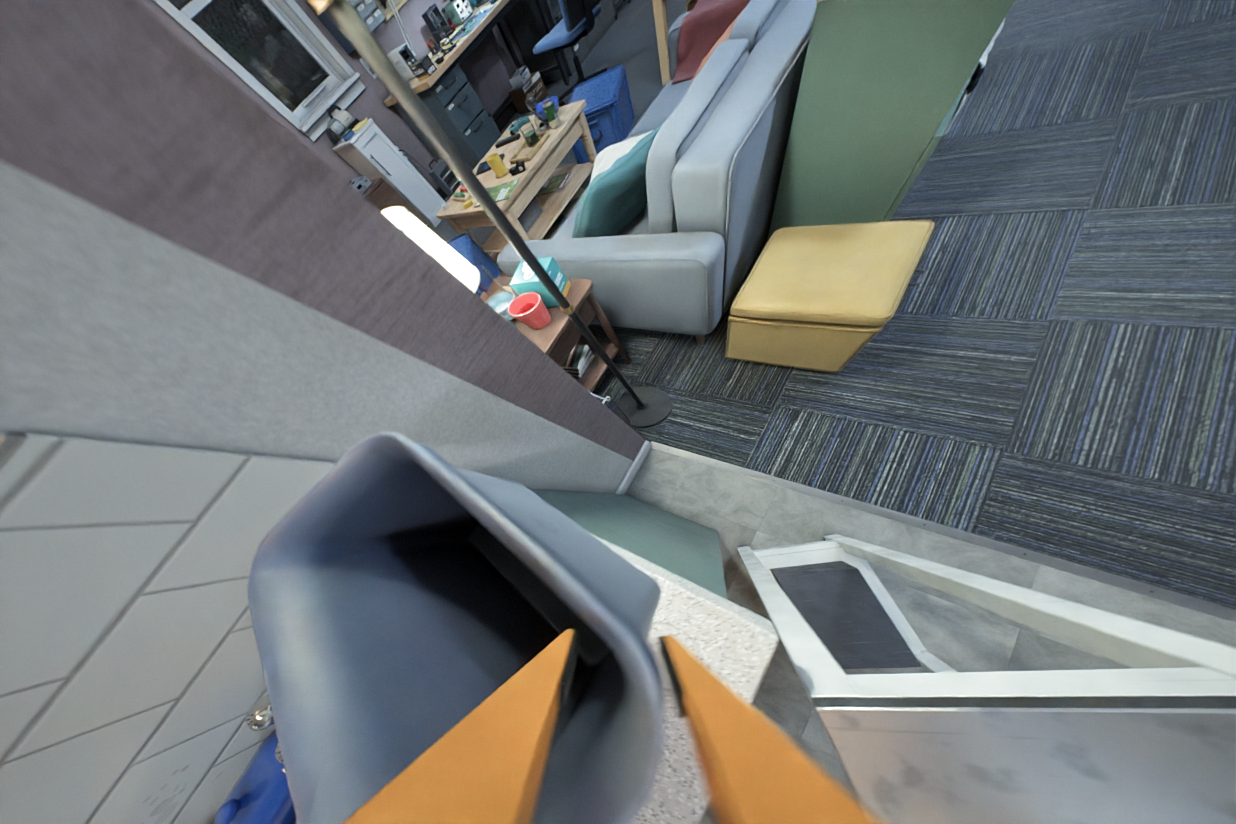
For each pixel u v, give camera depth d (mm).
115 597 205
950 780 198
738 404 1198
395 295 272
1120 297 909
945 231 1166
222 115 167
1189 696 187
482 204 410
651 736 74
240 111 171
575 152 2221
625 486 1181
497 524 118
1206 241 888
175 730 268
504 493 213
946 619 788
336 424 277
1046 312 959
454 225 1931
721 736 60
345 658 135
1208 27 1108
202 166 169
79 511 179
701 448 1184
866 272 804
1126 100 1113
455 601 192
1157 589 691
